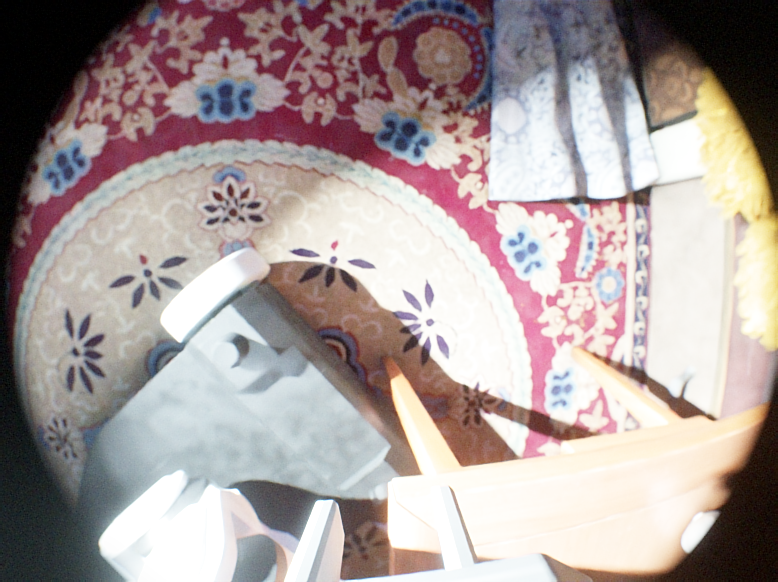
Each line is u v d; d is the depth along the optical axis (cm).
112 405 67.2
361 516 60.5
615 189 71.4
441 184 72.1
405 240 72.4
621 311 82.9
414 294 74.2
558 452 85.2
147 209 63.8
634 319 83.8
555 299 79.5
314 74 65.5
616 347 83.9
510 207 75.0
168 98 61.7
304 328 59.5
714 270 61.9
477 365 78.5
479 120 71.6
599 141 69.2
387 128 69.0
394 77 67.9
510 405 81.2
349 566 80.5
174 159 63.5
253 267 54.7
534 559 7.7
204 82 62.4
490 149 72.8
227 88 63.3
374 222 71.0
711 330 63.4
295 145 66.8
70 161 59.8
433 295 74.9
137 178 62.8
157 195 63.8
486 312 77.2
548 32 64.7
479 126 71.8
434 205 72.4
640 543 29.2
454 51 68.9
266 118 65.2
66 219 61.2
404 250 72.7
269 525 58.1
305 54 64.7
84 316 64.2
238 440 55.3
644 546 29.4
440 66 68.9
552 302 79.5
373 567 81.5
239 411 54.8
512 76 68.8
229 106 63.8
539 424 83.1
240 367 49.8
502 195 71.6
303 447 54.9
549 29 68.5
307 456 55.2
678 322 71.8
